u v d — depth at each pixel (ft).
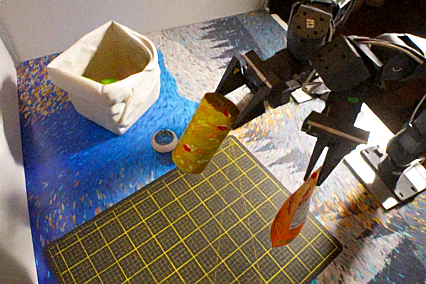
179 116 3.271
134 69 3.416
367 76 1.587
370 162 2.983
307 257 2.447
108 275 2.275
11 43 3.421
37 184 2.693
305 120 1.785
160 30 4.178
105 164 2.861
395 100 7.082
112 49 3.221
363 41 1.604
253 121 3.291
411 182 2.866
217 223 2.572
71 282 2.224
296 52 1.723
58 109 3.229
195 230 2.525
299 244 2.507
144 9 3.851
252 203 2.701
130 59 3.353
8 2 3.094
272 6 7.248
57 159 2.861
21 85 3.411
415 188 2.828
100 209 2.594
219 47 4.032
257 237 2.521
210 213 2.621
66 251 2.357
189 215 2.599
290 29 1.654
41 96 3.326
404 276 2.394
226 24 4.358
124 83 2.627
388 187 2.847
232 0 4.312
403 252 2.515
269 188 2.801
